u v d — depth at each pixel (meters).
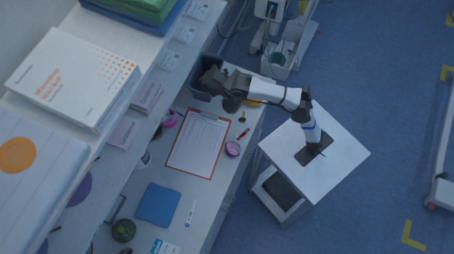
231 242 2.307
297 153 1.582
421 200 2.437
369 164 2.532
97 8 0.993
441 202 2.226
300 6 2.526
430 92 2.771
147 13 0.920
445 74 2.837
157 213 1.473
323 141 1.545
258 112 1.681
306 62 2.864
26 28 0.900
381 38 2.967
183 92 1.717
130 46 0.976
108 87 0.868
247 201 2.413
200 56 1.648
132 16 0.969
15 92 0.877
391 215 2.394
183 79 1.252
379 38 2.966
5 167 0.796
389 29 3.005
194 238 1.451
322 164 1.574
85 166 0.841
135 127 1.146
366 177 2.494
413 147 2.589
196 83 1.675
